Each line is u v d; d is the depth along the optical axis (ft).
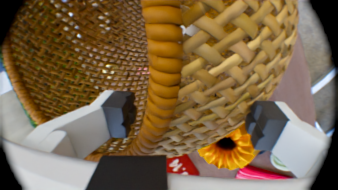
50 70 0.487
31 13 0.381
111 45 0.818
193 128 0.206
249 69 0.170
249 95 0.208
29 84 0.362
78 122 0.177
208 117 0.193
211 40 0.845
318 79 2.324
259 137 0.199
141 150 0.169
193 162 1.792
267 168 1.382
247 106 0.218
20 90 0.314
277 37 0.176
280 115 0.185
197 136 0.219
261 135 0.198
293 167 0.173
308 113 1.028
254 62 0.170
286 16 0.174
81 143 0.189
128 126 0.232
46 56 0.477
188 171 1.712
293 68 0.968
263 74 0.190
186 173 1.687
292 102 1.057
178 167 1.643
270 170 1.375
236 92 0.181
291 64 0.964
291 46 0.230
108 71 0.794
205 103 0.176
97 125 0.202
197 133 0.213
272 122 0.181
